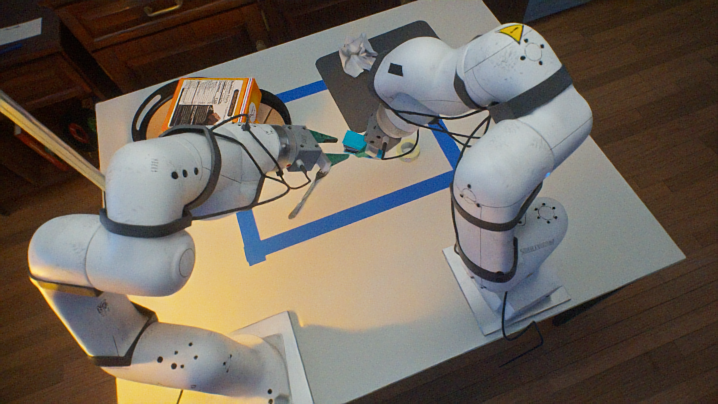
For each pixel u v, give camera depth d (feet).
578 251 2.868
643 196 5.509
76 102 6.195
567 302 2.716
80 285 1.451
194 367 1.783
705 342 4.645
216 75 3.893
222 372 1.860
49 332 5.236
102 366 1.801
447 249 2.902
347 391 2.565
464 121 3.445
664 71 6.446
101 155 3.553
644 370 4.560
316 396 2.565
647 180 5.612
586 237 2.910
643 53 6.644
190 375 1.785
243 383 2.161
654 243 2.855
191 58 4.602
